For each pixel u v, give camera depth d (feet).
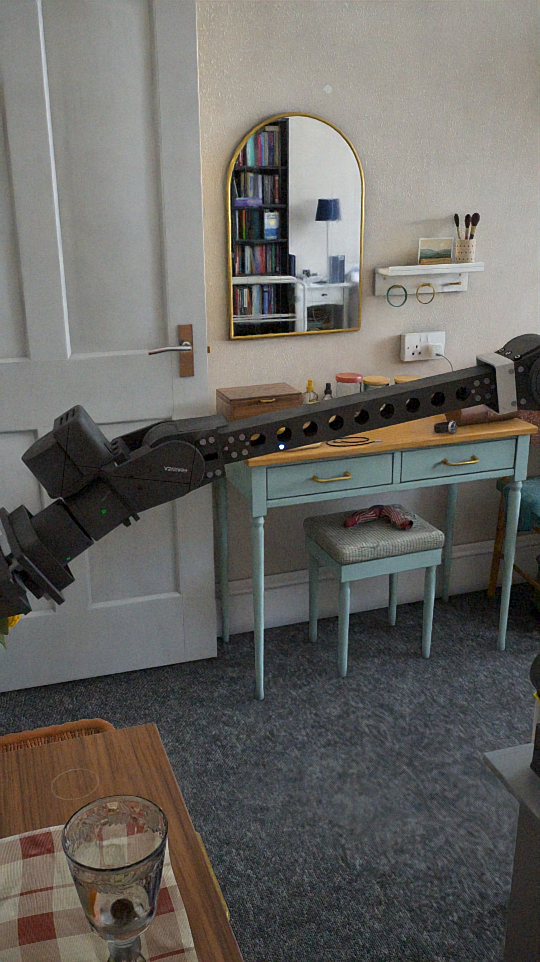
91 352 7.824
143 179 7.465
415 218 8.900
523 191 9.202
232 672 8.926
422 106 8.556
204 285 7.890
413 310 9.219
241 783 7.304
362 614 10.065
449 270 8.826
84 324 7.702
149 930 2.698
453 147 8.794
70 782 3.364
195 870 2.934
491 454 8.421
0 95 6.963
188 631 8.973
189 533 8.626
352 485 8.023
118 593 8.636
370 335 9.147
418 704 8.358
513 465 8.550
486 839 6.665
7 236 7.308
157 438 2.713
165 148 7.422
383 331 9.182
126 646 8.820
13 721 8.165
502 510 9.883
